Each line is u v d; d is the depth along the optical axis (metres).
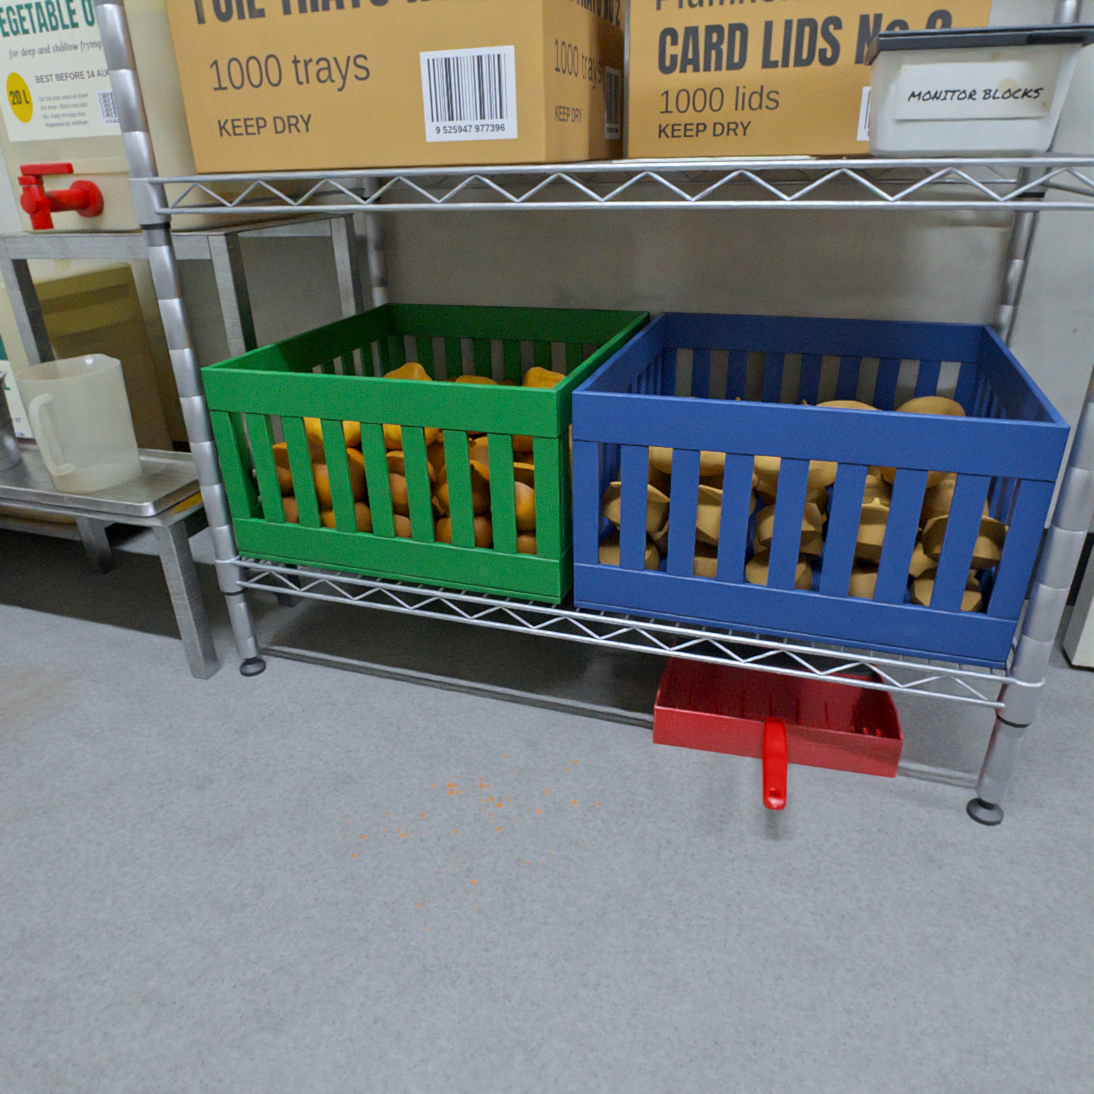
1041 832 0.730
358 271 1.188
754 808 0.770
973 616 0.677
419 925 0.662
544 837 0.745
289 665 1.009
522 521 0.798
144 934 0.659
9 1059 0.566
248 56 0.712
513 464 0.764
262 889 0.698
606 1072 0.551
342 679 0.979
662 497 0.775
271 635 1.073
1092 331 0.941
